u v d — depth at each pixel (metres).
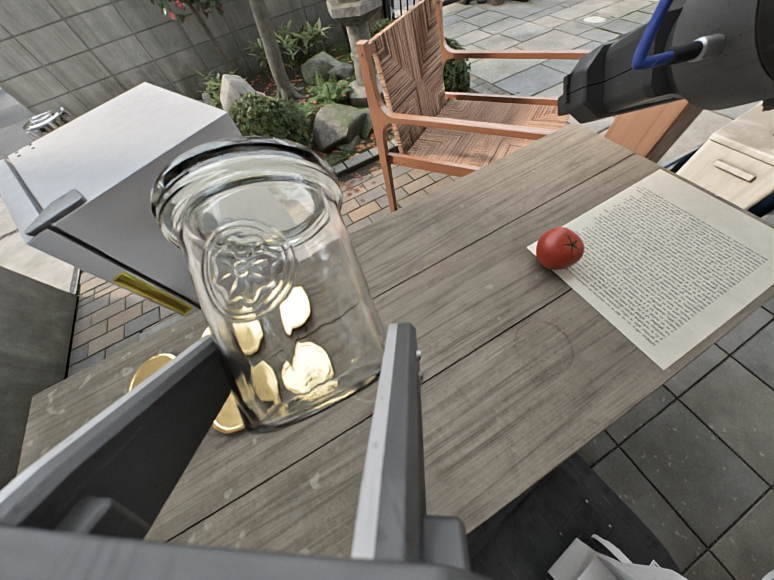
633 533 0.630
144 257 0.581
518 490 0.276
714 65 0.142
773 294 0.341
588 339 0.344
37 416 0.390
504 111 1.246
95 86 2.330
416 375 0.064
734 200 0.927
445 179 1.612
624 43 0.186
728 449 0.808
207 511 0.302
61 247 0.466
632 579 0.393
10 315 1.170
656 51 0.170
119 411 0.062
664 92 0.179
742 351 0.938
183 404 0.075
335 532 0.278
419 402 0.067
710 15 0.136
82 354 1.310
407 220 0.494
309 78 2.484
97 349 1.313
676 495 0.772
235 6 2.393
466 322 0.378
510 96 1.276
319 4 2.663
